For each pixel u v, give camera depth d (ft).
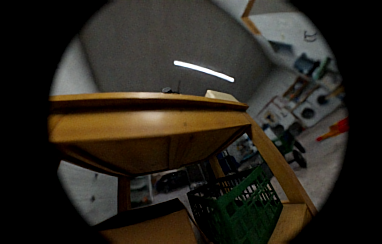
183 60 6.104
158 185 15.686
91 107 0.525
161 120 0.750
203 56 6.334
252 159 5.868
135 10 2.450
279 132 9.657
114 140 0.478
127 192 1.246
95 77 3.978
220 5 3.172
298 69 3.876
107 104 0.602
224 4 2.966
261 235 0.418
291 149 2.228
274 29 1.933
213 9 3.544
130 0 1.964
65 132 0.296
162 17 3.279
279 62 7.098
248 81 10.567
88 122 0.435
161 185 15.855
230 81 9.613
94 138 0.395
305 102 5.671
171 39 4.552
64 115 0.345
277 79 9.203
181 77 7.283
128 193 1.271
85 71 3.017
